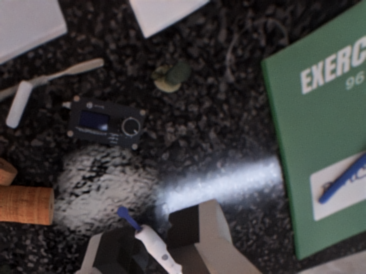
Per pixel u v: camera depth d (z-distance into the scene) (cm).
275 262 26.7
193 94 19.5
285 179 22.5
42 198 21.0
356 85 18.2
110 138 20.1
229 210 24.1
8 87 19.4
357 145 20.3
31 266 27.1
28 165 22.5
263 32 17.2
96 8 16.7
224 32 17.2
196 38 17.5
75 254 26.5
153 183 23.2
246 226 24.8
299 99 18.7
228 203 23.8
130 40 17.7
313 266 27.0
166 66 17.7
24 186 23.4
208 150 21.6
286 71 17.8
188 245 6.6
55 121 20.8
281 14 16.7
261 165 22.0
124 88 19.5
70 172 22.8
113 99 19.9
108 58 18.4
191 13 16.7
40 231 25.4
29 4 15.5
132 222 24.0
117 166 22.5
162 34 17.4
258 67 18.2
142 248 9.5
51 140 21.5
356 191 22.2
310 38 16.9
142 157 22.1
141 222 24.9
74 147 21.8
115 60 18.4
